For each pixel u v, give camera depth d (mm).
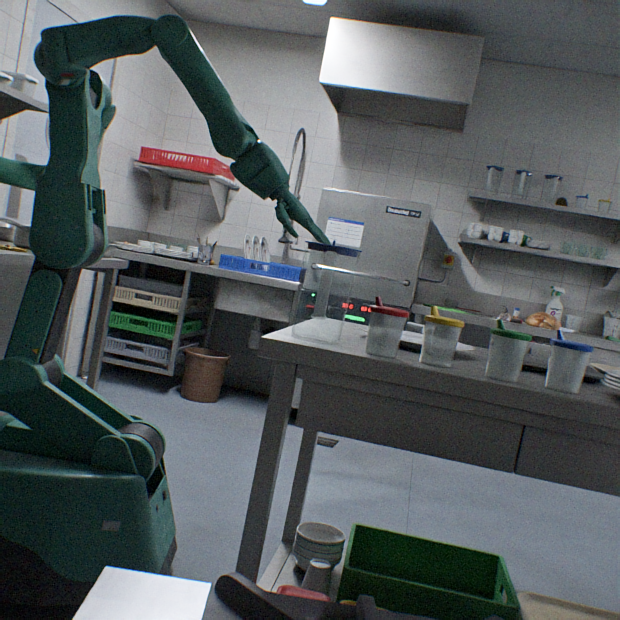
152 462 1873
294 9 4338
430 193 4723
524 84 4596
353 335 1627
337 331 1654
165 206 4988
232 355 4992
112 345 4424
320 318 1933
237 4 4433
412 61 3902
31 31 3277
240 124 1554
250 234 4932
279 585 1697
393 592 1584
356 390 1326
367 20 4301
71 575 1731
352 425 1344
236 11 4570
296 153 4854
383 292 4029
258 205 4913
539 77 4579
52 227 1811
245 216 4932
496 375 1351
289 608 1056
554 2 3560
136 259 4292
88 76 1808
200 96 1584
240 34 4878
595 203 4560
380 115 4737
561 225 4599
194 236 4998
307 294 4101
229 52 4896
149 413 3877
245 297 4264
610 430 1255
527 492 3656
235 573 1139
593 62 4327
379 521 2848
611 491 1274
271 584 1696
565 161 4577
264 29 4830
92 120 1871
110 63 4062
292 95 4840
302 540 1770
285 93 4847
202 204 4978
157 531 1900
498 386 1238
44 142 3576
